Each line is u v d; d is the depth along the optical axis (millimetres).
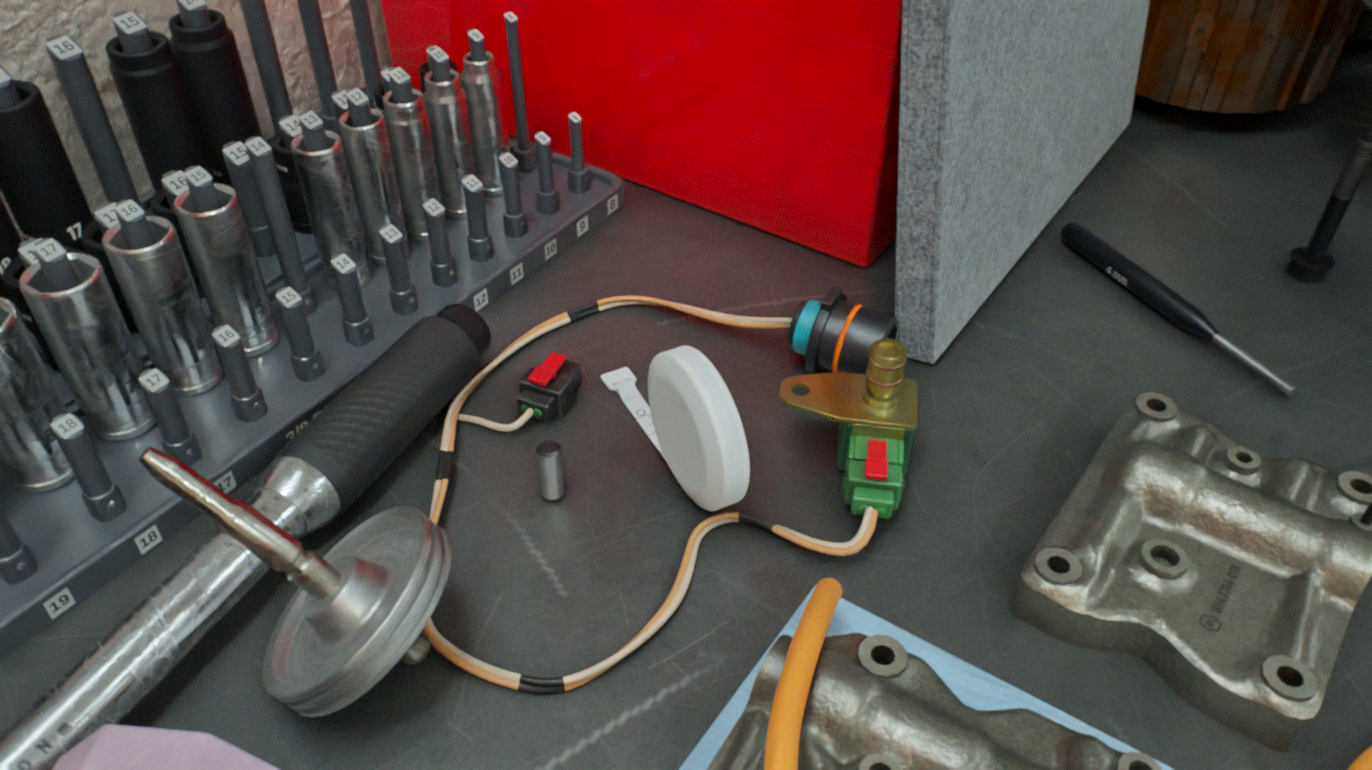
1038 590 328
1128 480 351
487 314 451
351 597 301
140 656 302
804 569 354
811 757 280
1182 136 565
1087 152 520
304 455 351
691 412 342
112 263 366
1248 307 458
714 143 485
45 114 412
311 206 424
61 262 346
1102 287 468
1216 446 373
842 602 343
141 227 364
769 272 475
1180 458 351
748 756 282
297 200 470
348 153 432
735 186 492
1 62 438
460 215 490
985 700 318
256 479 381
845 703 284
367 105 424
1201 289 467
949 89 361
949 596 346
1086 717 315
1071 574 328
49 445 357
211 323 428
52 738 283
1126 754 279
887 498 354
